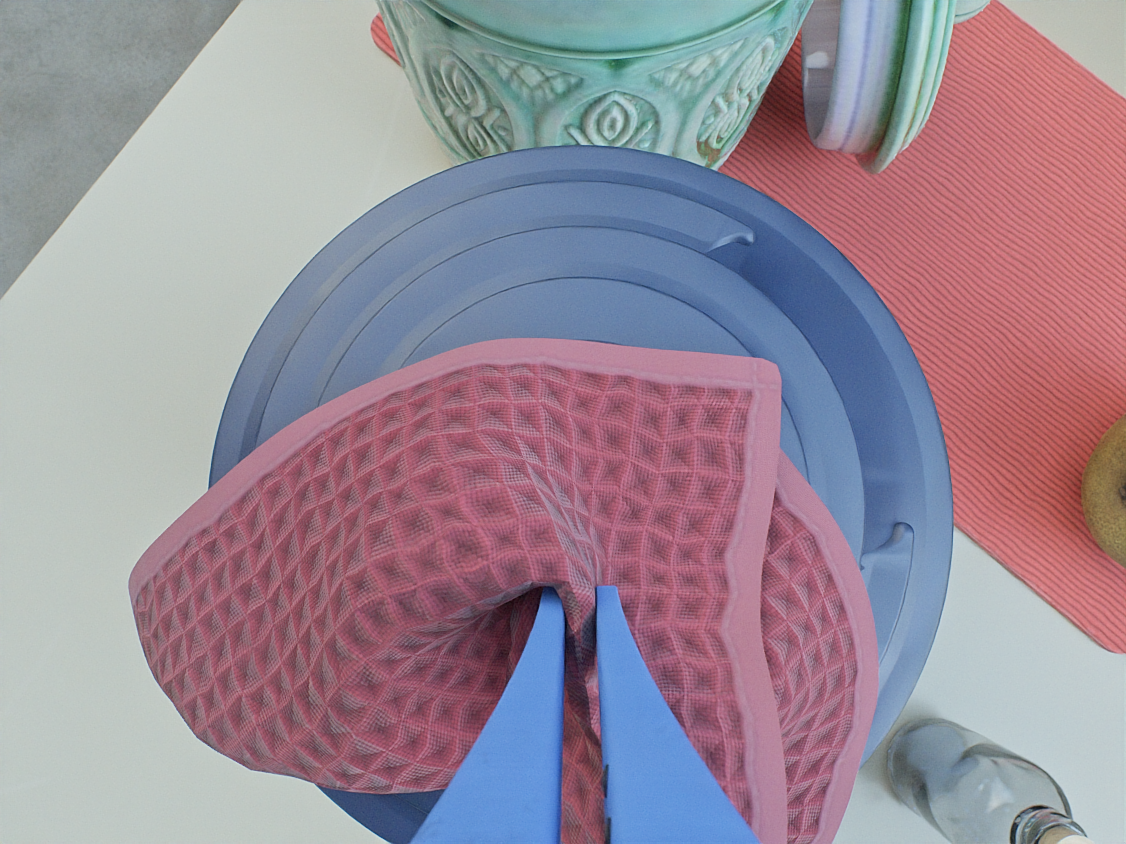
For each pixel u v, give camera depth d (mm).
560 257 178
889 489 178
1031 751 348
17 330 365
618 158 190
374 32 378
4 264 1300
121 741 345
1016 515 355
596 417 161
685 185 189
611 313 173
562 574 138
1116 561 322
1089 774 347
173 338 365
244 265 369
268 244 370
